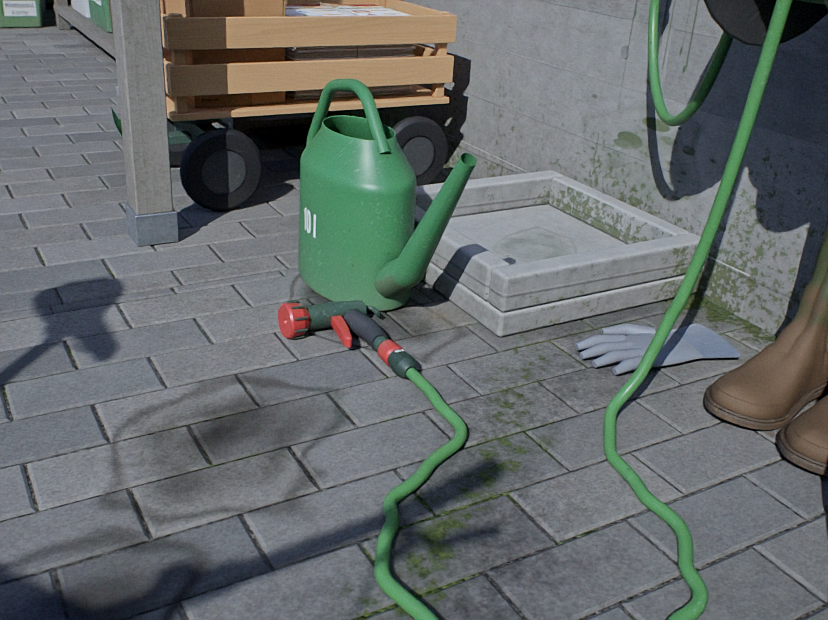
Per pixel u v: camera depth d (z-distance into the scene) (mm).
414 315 1465
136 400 1175
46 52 3345
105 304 1436
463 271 1460
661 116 1408
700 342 1394
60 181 1978
